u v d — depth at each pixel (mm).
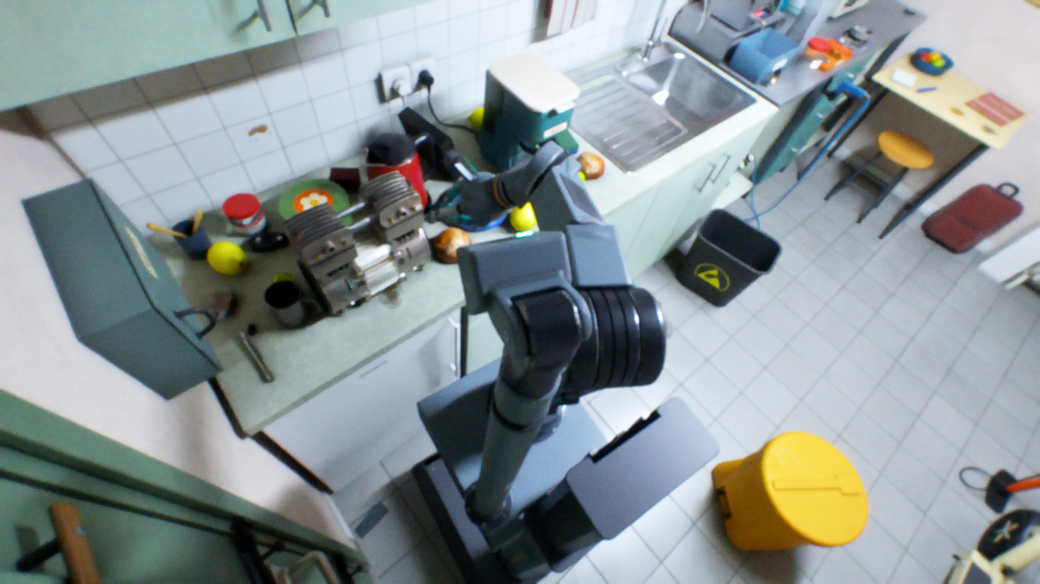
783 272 2600
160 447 575
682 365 2195
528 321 282
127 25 637
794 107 2435
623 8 1784
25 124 874
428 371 1449
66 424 389
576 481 599
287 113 1202
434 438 933
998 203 2597
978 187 2636
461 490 890
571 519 645
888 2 2596
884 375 2311
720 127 1751
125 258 599
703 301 2418
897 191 3076
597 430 976
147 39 661
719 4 1928
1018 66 2405
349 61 1213
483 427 950
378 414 1427
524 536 932
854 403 2201
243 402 989
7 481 317
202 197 1210
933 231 2838
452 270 1242
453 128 1556
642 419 673
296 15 763
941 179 2819
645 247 2054
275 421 1058
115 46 644
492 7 1387
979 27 2444
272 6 732
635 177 1537
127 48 654
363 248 1060
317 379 1036
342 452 1451
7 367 384
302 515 1116
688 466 627
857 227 2884
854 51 2222
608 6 1720
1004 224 2639
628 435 747
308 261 934
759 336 2342
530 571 1091
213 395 988
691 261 2295
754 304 2449
